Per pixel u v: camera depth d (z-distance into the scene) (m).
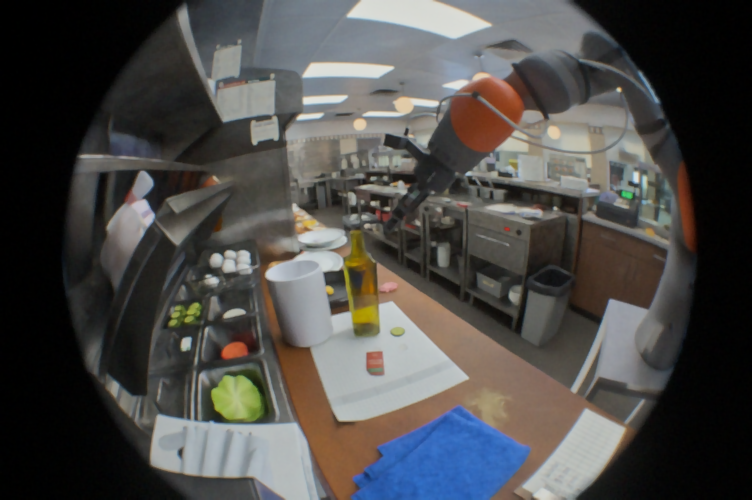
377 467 0.290
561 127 4.060
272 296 0.590
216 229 1.030
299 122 7.217
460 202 2.339
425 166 0.470
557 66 0.285
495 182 2.626
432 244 3.202
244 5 0.692
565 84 0.296
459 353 0.562
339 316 0.753
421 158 0.486
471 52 2.395
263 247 1.155
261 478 0.164
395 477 0.259
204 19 0.613
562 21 0.953
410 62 2.962
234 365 0.423
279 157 1.079
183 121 0.704
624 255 1.337
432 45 2.311
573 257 1.836
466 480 0.232
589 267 1.701
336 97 4.818
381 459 0.303
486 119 0.374
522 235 1.643
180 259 0.859
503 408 0.384
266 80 0.951
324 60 2.654
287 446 0.225
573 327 1.737
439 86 4.241
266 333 0.535
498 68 2.824
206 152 0.913
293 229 1.195
